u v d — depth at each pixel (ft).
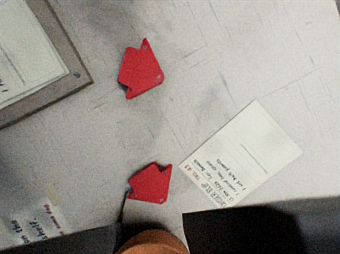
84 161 0.719
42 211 0.761
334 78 0.620
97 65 0.657
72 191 0.742
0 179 0.749
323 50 0.609
